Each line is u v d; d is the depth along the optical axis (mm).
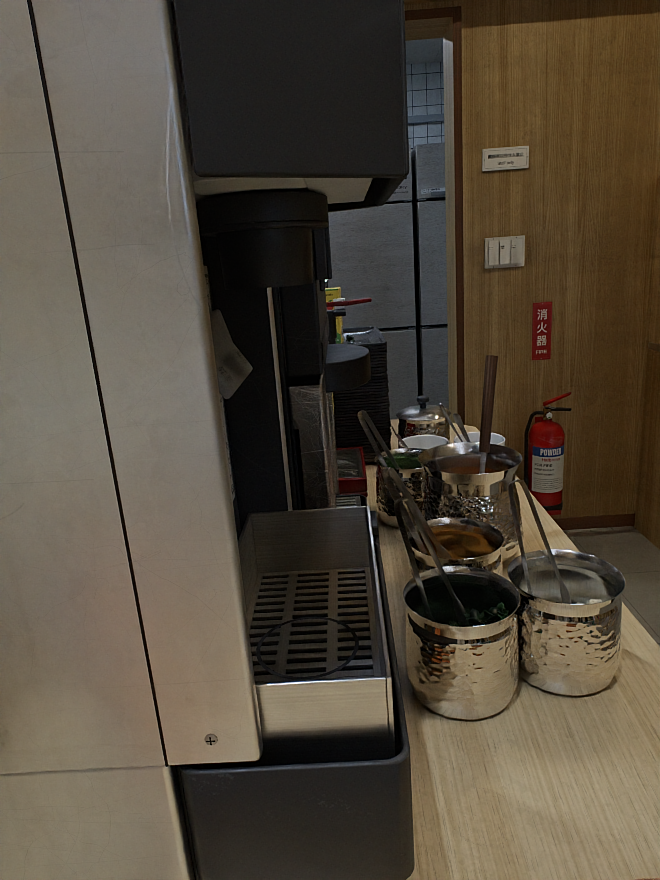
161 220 246
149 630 300
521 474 2724
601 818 456
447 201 2549
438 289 3818
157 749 320
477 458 880
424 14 2213
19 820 334
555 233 2436
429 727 556
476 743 534
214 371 267
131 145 238
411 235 3728
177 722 315
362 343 1296
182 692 310
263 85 249
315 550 564
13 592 294
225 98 243
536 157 2358
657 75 2277
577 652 560
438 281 3804
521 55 2260
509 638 546
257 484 552
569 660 563
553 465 2531
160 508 281
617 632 572
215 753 320
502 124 2326
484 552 733
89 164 240
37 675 307
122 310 256
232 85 243
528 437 2585
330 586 540
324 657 444
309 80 258
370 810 331
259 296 505
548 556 647
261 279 356
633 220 2421
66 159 240
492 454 867
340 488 1061
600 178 2378
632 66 2269
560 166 2366
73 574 291
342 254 3762
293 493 663
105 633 300
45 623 299
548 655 570
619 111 2311
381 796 328
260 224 336
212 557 288
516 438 2677
